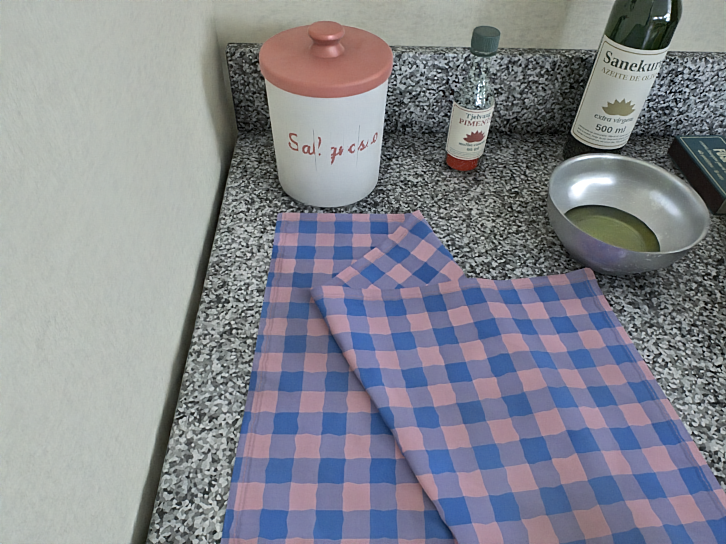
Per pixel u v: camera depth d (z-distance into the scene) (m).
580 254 0.488
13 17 0.224
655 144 0.668
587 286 0.503
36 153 0.241
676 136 0.637
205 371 0.430
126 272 0.343
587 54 0.605
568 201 0.555
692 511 0.368
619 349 0.456
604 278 0.513
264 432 0.396
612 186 0.558
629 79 0.536
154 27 0.394
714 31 0.608
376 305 0.475
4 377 0.218
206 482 0.371
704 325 0.478
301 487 0.370
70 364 0.271
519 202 0.584
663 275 0.518
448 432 0.398
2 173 0.217
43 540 0.247
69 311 0.270
